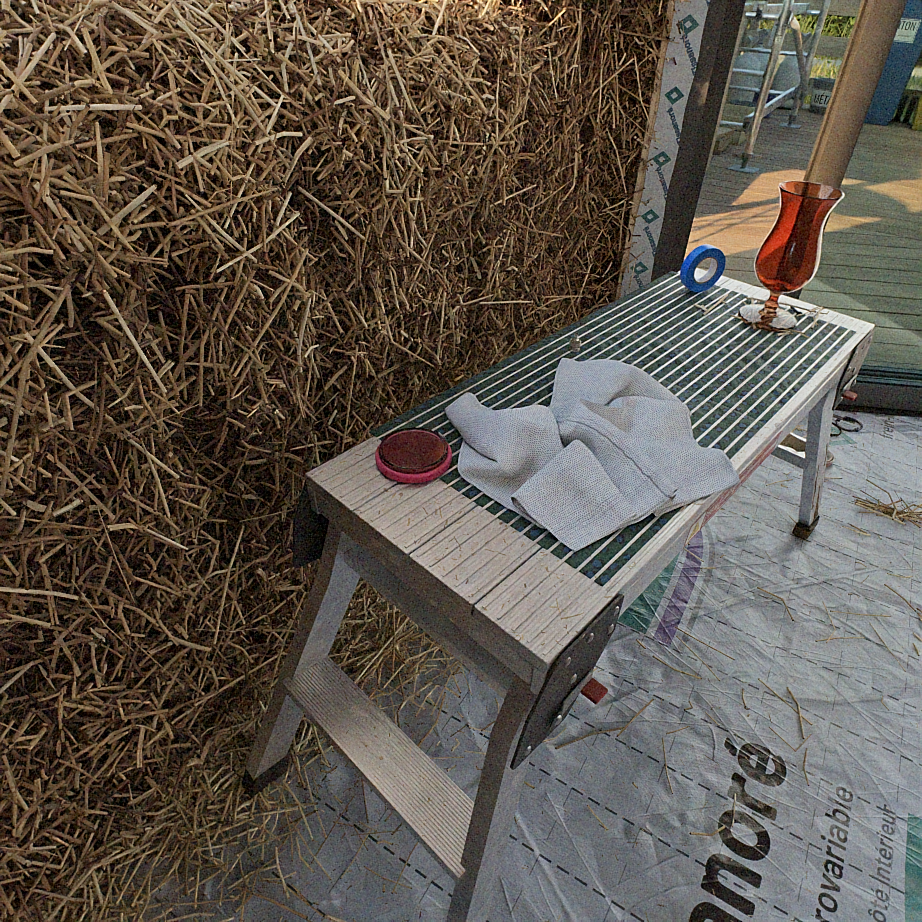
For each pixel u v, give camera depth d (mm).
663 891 756
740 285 980
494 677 536
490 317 1128
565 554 524
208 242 530
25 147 406
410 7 748
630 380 689
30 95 404
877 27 1111
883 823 818
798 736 914
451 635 568
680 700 959
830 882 762
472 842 563
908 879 765
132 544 621
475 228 1011
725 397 720
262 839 787
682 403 662
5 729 562
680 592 1127
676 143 1268
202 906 733
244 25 551
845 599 1119
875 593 1131
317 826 808
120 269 493
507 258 1145
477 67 782
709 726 924
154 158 483
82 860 681
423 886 757
